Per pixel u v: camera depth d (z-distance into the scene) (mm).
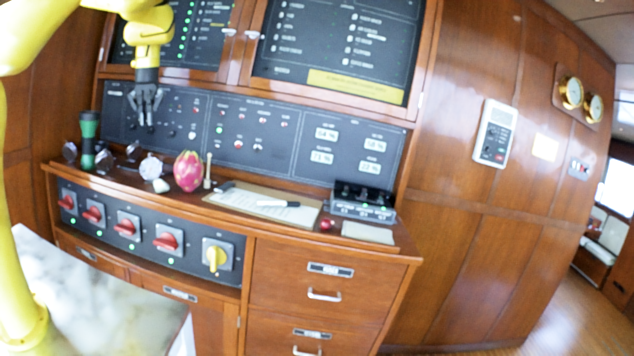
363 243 678
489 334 1346
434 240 1183
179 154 991
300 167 992
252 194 875
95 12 747
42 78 589
